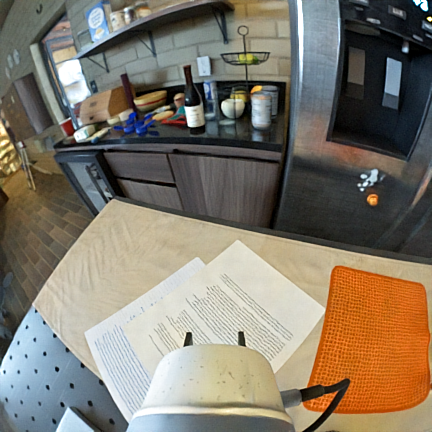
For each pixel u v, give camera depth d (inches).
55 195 88.68
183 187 30.30
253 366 2.86
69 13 26.78
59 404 5.19
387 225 15.42
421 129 7.65
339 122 14.43
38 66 45.86
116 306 11.28
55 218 72.79
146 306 11.20
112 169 34.52
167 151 27.03
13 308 38.65
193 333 9.64
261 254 13.09
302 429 4.22
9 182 137.47
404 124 9.80
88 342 9.16
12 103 51.65
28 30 30.30
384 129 12.24
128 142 27.35
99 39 29.41
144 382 7.44
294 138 14.50
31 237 65.42
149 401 2.08
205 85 33.16
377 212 15.15
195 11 22.18
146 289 12.17
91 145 31.51
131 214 18.04
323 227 20.13
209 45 30.71
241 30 26.23
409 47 5.33
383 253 10.72
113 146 29.36
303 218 20.50
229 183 25.95
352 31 7.80
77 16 27.87
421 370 3.26
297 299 10.20
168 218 16.97
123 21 25.80
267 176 22.61
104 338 9.48
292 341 8.36
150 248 14.77
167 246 14.73
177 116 29.08
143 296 11.76
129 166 31.71
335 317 8.63
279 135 20.37
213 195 28.98
